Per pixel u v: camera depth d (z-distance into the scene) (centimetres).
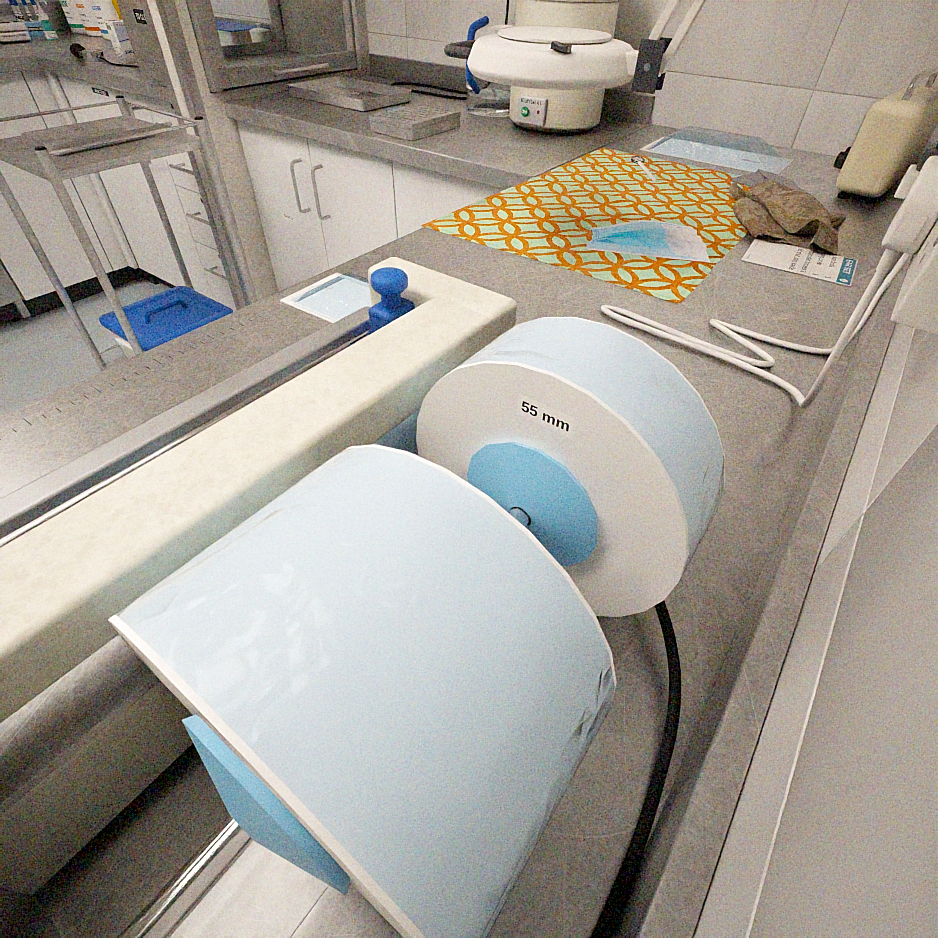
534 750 15.9
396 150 121.5
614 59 59.3
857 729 16.1
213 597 15.2
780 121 124.4
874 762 14.2
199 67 139.8
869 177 95.1
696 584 38.4
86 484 27.2
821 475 38.1
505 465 27.1
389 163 127.8
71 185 221.8
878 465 30.7
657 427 22.8
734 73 124.5
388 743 13.3
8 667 18.6
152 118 178.8
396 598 15.2
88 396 39.1
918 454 24.4
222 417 30.1
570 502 25.8
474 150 117.9
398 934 23.4
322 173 142.9
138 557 21.1
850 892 12.2
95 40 223.6
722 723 25.7
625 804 28.4
